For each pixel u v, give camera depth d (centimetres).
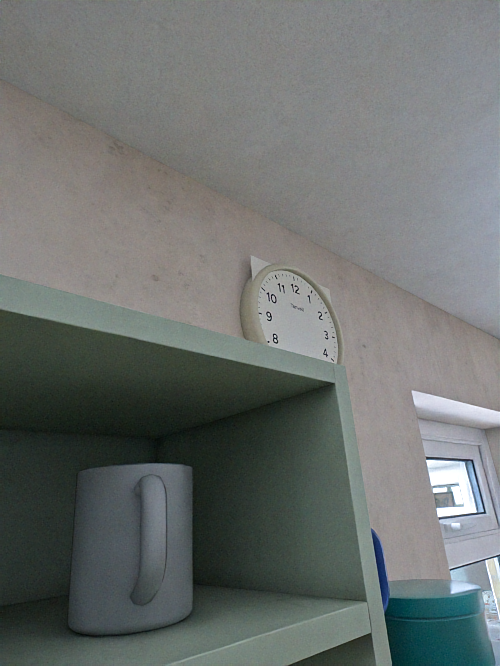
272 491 38.4
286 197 83.6
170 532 28.4
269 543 37.4
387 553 79.6
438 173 80.3
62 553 43.3
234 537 40.7
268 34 54.9
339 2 52.0
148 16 52.0
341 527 32.6
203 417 44.6
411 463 95.4
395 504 86.3
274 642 24.0
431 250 104.7
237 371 31.1
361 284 107.0
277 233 89.8
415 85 63.0
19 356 25.6
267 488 38.9
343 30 55.1
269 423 40.5
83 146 63.5
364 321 102.0
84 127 64.8
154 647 22.6
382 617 30.4
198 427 48.5
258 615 28.1
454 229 97.2
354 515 32.0
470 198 87.6
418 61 59.6
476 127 70.9
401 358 108.4
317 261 96.7
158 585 24.3
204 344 27.6
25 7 50.2
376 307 108.3
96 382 31.3
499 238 101.8
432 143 73.4
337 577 32.0
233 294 74.7
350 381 89.9
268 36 55.1
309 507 35.1
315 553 33.8
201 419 45.5
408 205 88.3
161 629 26.3
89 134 65.0
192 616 29.2
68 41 54.1
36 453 44.7
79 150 62.8
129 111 63.9
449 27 55.6
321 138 70.9
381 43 56.9
